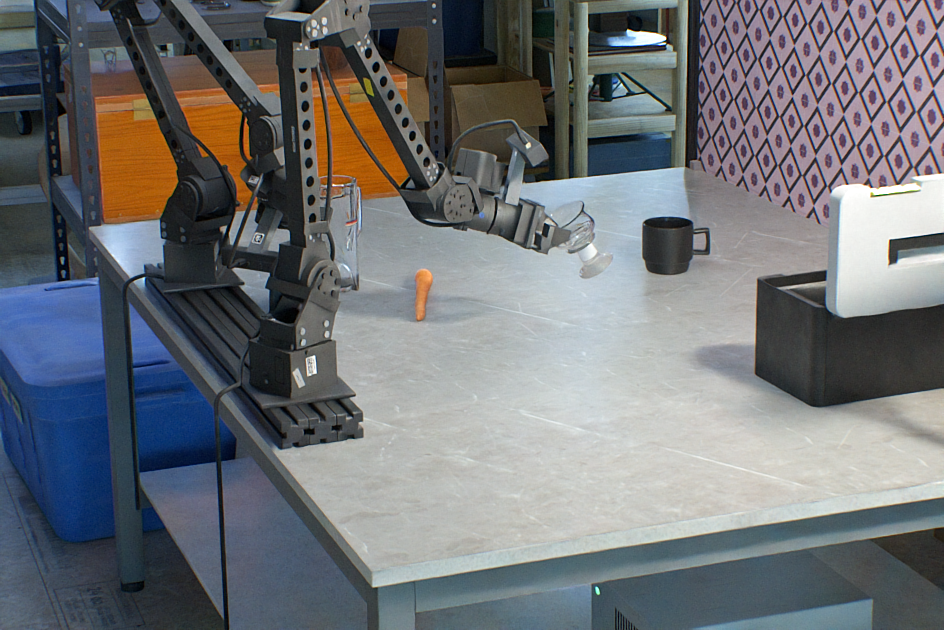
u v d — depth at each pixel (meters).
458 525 2.705
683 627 3.293
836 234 2.993
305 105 3.013
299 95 2.981
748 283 3.734
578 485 2.830
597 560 2.691
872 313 3.044
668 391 3.189
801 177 4.164
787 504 2.756
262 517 4.113
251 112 3.455
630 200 4.327
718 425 3.044
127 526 4.328
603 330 3.486
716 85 4.462
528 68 7.623
